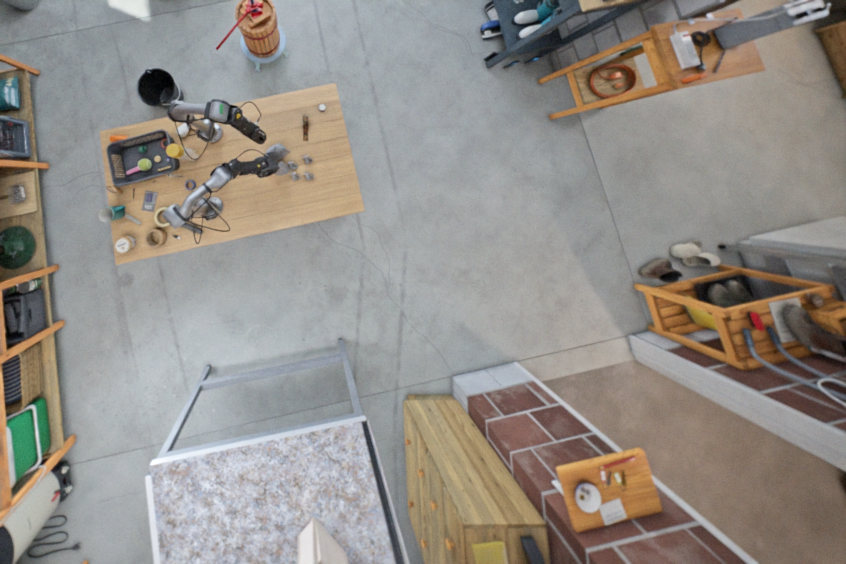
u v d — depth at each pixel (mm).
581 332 2110
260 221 1448
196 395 1796
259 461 1339
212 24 2407
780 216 2208
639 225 2202
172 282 2158
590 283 2151
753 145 2275
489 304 2135
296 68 2359
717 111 2308
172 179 1474
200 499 1320
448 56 2369
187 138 1500
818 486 1987
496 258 2175
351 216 2214
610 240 2189
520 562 1251
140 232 1442
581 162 2261
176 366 2088
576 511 1151
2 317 1729
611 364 2084
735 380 1613
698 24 1549
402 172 2254
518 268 2165
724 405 1646
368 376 2077
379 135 2290
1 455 1602
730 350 1696
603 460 1175
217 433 2034
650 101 2319
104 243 2194
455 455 1589
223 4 2428
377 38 2389
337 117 1512
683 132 2288
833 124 2294
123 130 1506
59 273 2168
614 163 2260
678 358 1829
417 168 2258
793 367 1618
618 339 2104
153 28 2404
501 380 1950
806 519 1963
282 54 2374
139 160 1482
